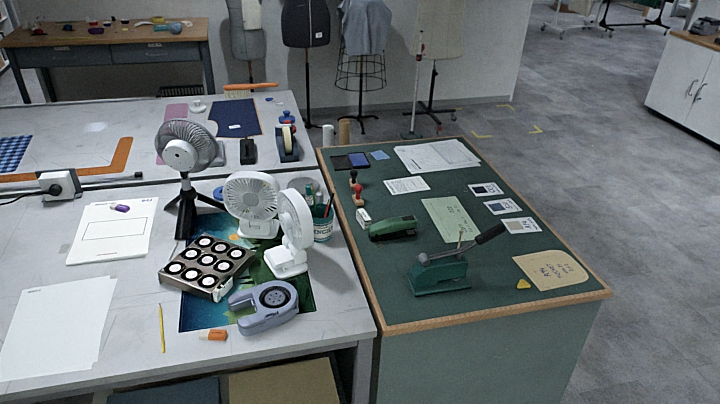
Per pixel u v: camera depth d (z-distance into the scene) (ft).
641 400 6.908
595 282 4.583
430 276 4.353
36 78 16.807
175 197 5.077
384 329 4.030
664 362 7.475
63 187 5.229
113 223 4.943
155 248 4.709
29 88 16.025
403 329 4.065
